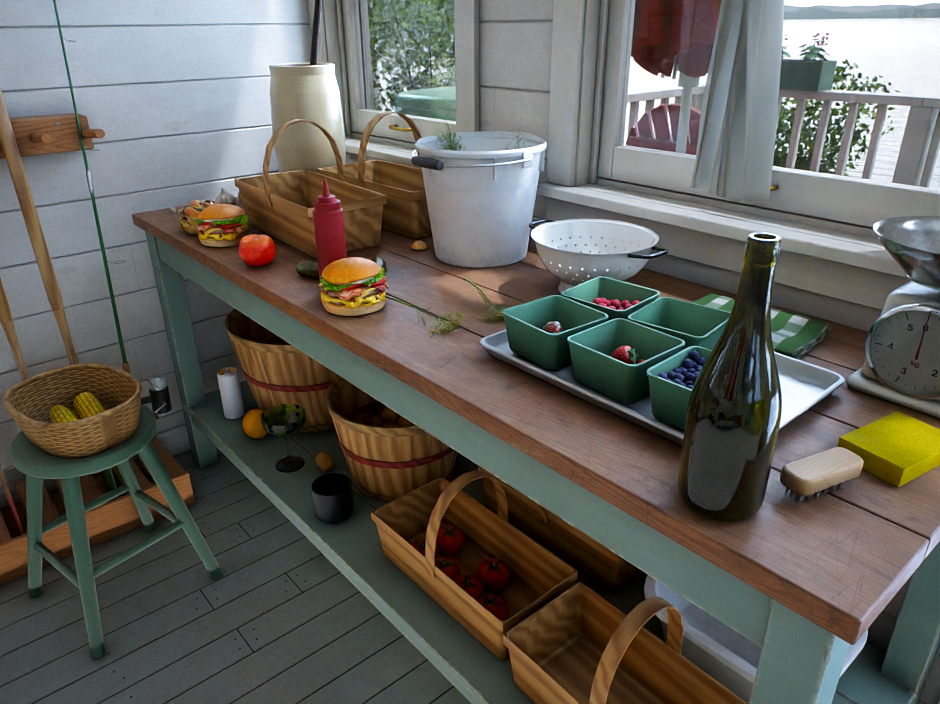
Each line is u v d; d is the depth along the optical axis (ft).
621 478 2.557
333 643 5.175
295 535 6.273
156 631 5.296
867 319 3.775
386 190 5.400
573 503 2.872
